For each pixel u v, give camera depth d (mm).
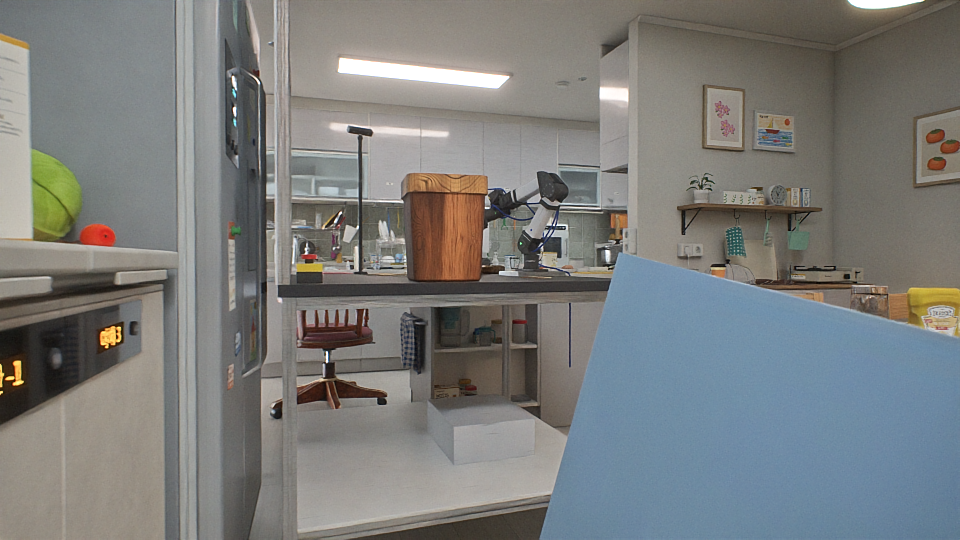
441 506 1542
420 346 3075
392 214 5209
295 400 1402
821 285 3039
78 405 685
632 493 574
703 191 3100
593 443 637
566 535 649
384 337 4511
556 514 671
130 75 1092
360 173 2545
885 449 384
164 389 1118
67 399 654
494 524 1907
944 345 366
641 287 615
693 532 504
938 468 357
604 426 627
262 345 1475
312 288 1403
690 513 510
